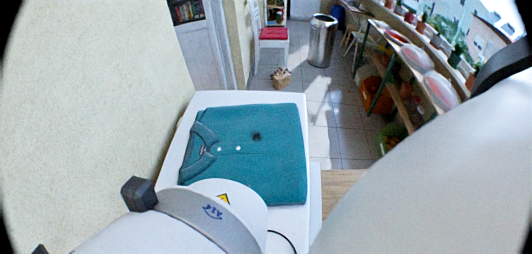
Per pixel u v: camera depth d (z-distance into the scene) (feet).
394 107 5.249
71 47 0.494
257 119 1.775
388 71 3.966
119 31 0.928
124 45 1.036
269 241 1.164
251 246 0.208
